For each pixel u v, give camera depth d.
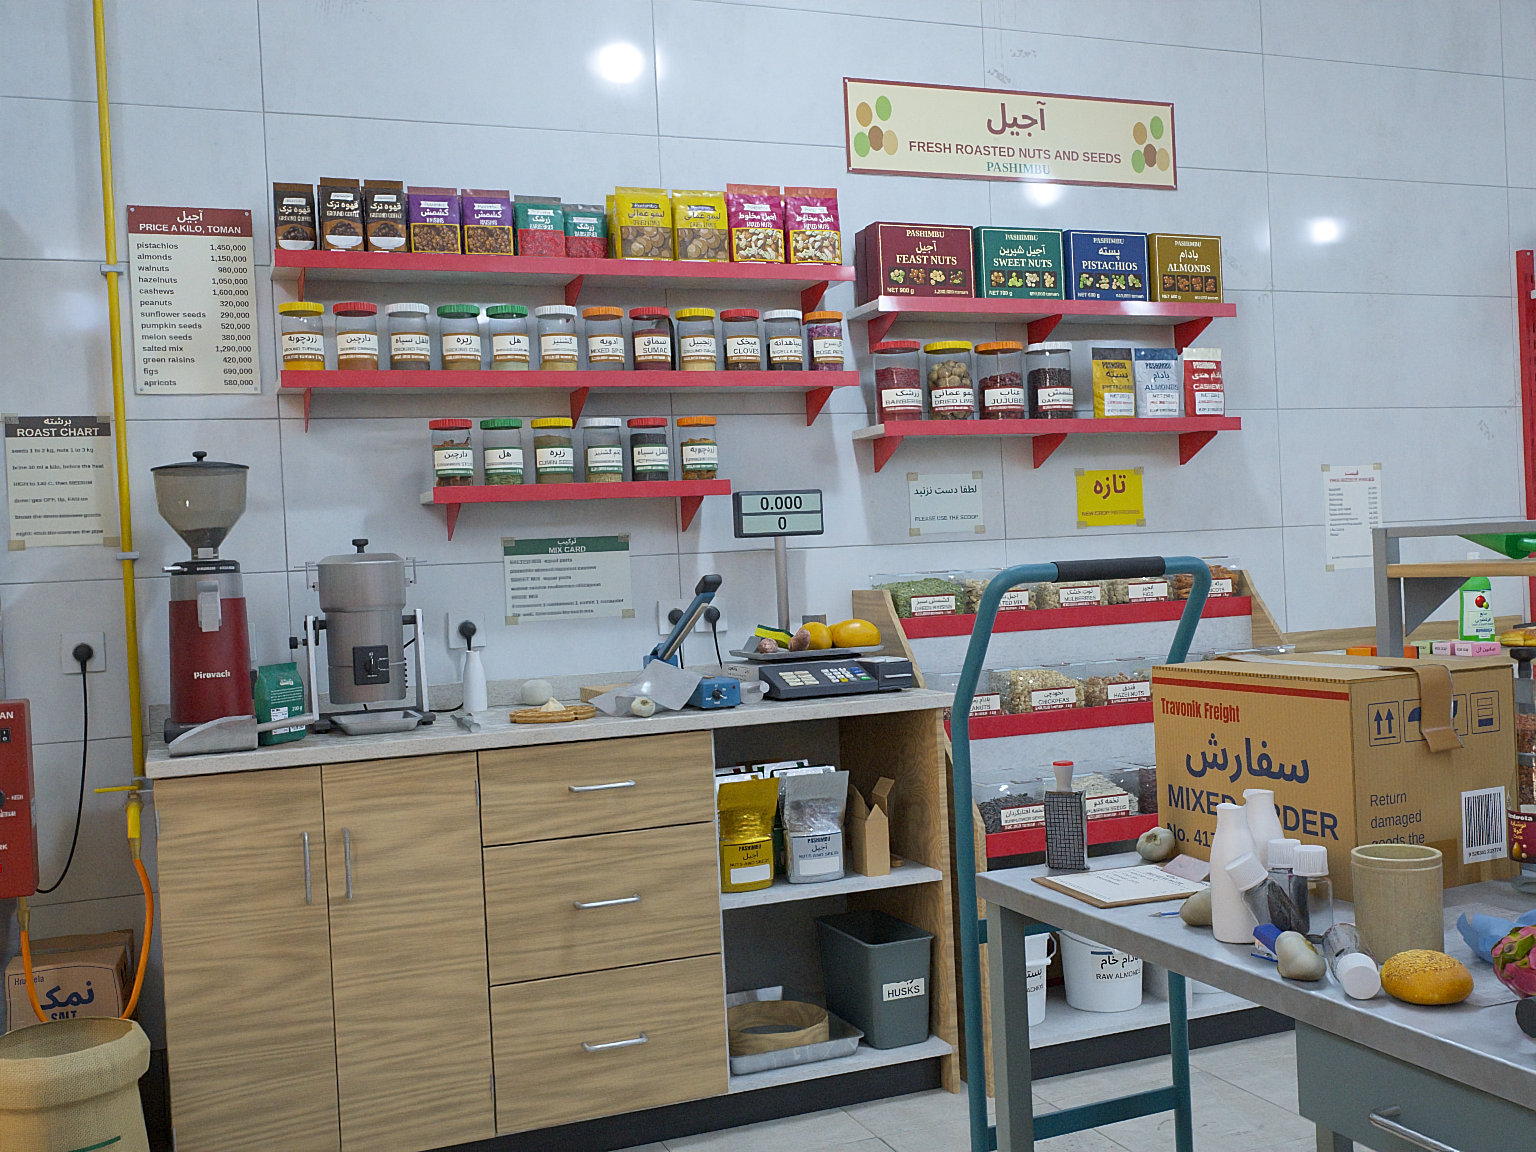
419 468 3.435
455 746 2.885
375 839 2.851
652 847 3.048
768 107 3.747
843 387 3.818
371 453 3.397
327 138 3.364
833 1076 3.266
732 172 3.713
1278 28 4.316
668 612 3.634
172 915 2.721
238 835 2.763
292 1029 2.796
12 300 3.134
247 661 3.101
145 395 3.226
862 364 3.838
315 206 3.354
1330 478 4.376
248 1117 2.767
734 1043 3.260
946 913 3.311
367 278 3.350
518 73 3.521
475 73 3.485
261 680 2.850
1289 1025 3.635
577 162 3.572
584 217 3.462
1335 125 4.389
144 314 3.221
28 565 3.143
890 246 3.676
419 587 3.434
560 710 3.108
